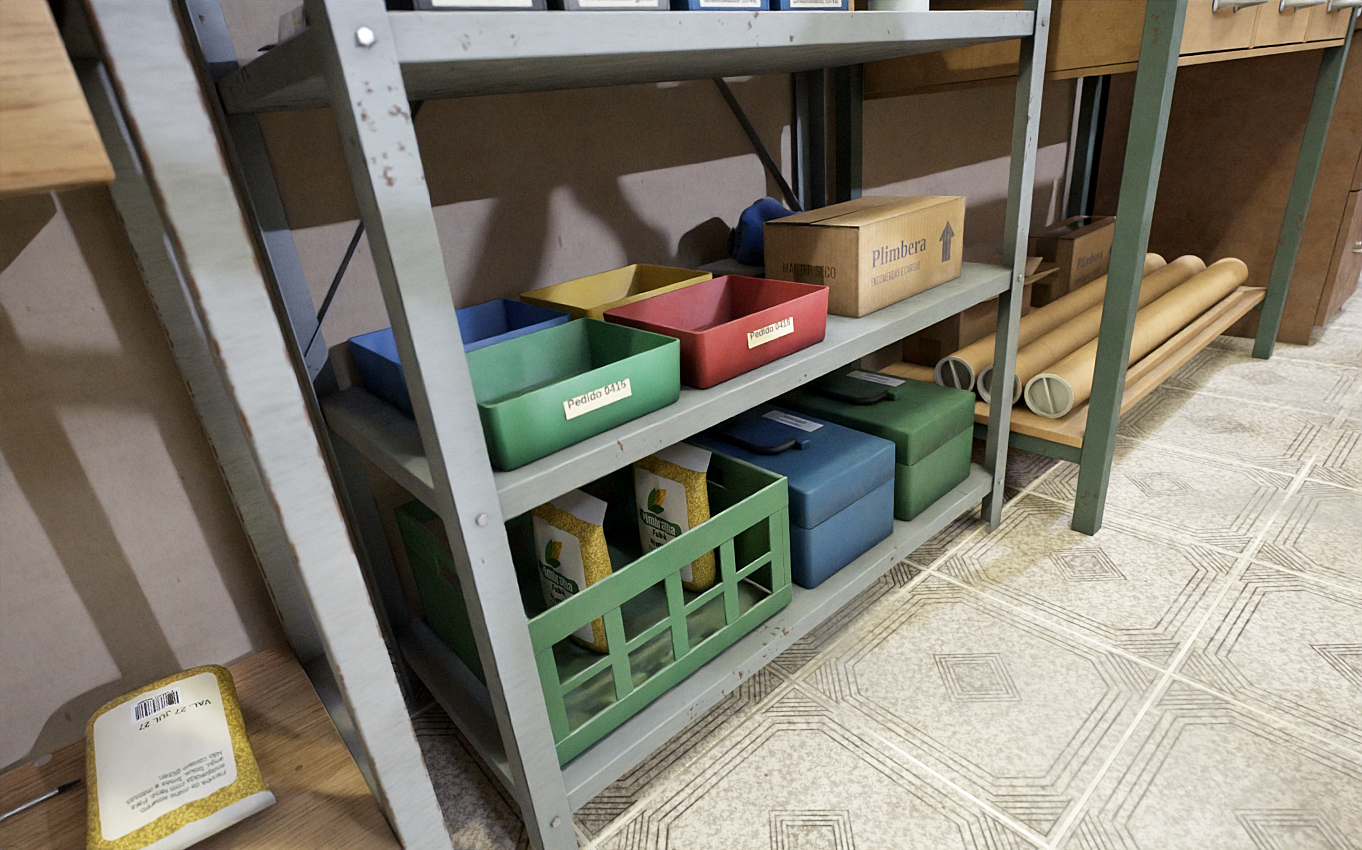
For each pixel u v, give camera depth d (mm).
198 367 694
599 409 626
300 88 518
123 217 629
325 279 810
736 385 715
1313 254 1745
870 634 1011
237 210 394
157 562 770
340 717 747
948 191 1608
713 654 831
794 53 741
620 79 844
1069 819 731
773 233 943
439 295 482
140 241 641
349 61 413
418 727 939
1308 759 763
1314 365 1698
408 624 965
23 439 673
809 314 782
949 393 1118
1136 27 922
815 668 961
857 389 1174
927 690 906
